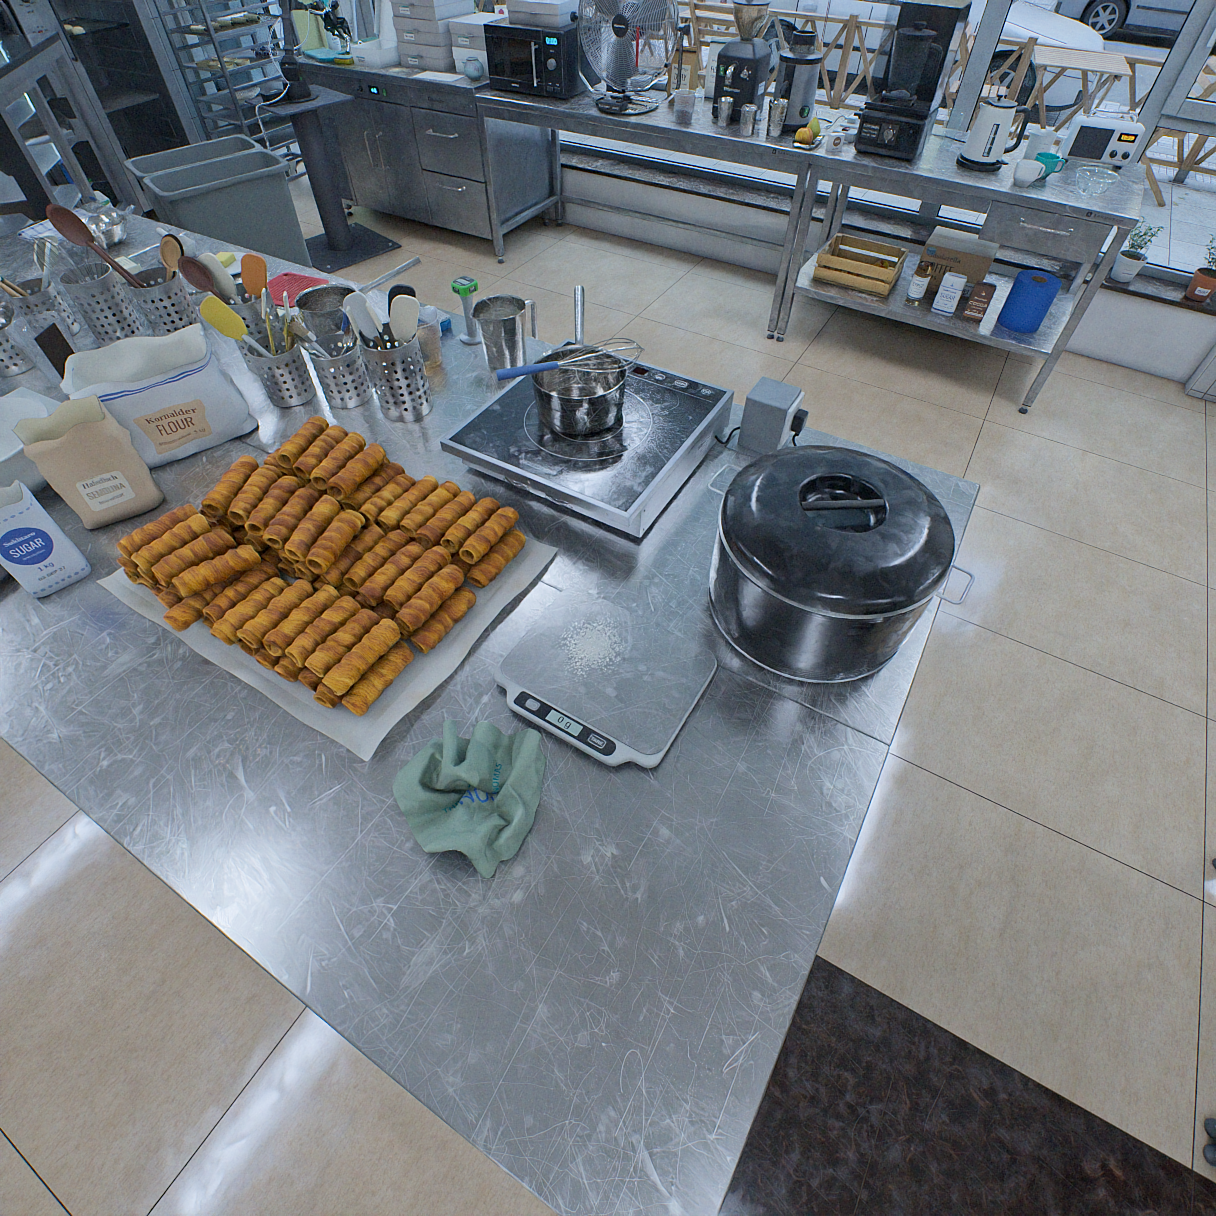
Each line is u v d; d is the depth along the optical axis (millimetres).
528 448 1259
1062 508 2544
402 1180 1288
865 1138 1330
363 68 3515
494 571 1155
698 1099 704
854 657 970
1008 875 1665
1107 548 2406
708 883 849
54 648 1086
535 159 3866
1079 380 3124
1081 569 2339
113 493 1237
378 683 1002
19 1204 1250
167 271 1555
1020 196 2412
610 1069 722
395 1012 756
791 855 872
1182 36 2495
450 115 3415
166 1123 1341
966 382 3104
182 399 1317
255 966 1534
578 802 919
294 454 1231
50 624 1118
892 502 957
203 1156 1307
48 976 1513
